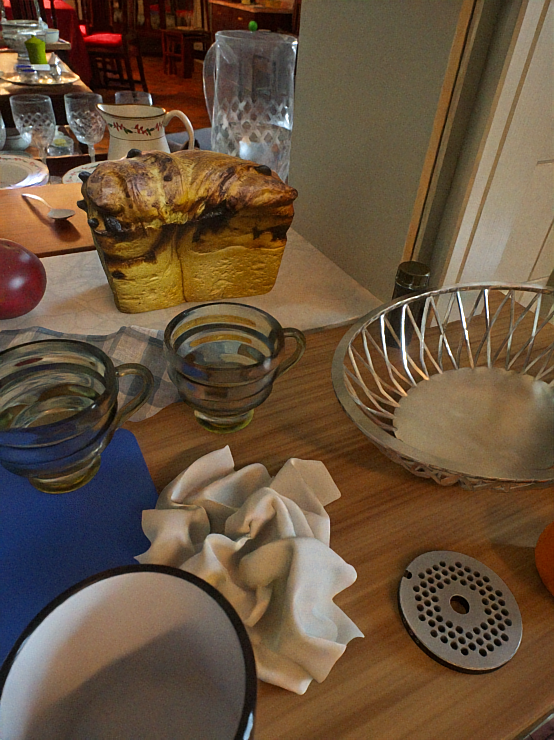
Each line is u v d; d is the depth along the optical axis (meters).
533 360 0.504
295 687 0.255
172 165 0.456
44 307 0.517
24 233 0.654
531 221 0.569
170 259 0.498
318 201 0.635
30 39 2.308
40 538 0.313
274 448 0.390
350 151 0.553
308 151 0.627
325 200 0.620
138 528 0.323
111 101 5.204
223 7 5.508
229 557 0.287
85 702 0.220
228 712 0.230
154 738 0.226
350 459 0.386
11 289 0.461
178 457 0.377
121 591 0.193
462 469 0.286
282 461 0.380
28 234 0.653
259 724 0.248
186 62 6.367
